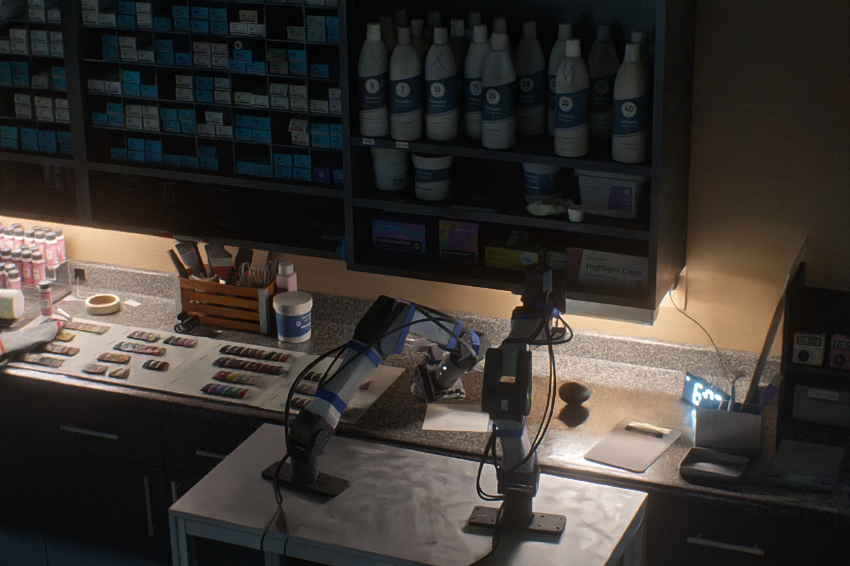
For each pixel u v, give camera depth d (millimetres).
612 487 3676
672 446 3885
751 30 3920
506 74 3888
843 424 3925
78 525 4435
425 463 3795
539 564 3383
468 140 4021
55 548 4496
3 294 4611
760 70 3945
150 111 4357
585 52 4080
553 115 4020
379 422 4026
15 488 4475
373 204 4108
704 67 3993
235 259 4565
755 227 4084
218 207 4432
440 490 3677
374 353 3731
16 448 4423
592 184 3945
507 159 3934
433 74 3959
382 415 4061
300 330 4459
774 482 3694
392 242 4248
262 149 4406
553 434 3952
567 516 3561
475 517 3544
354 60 4034
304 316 4451
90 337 4520
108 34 4335
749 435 3827
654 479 3735
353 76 4040
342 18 3962
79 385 4241
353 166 4106
